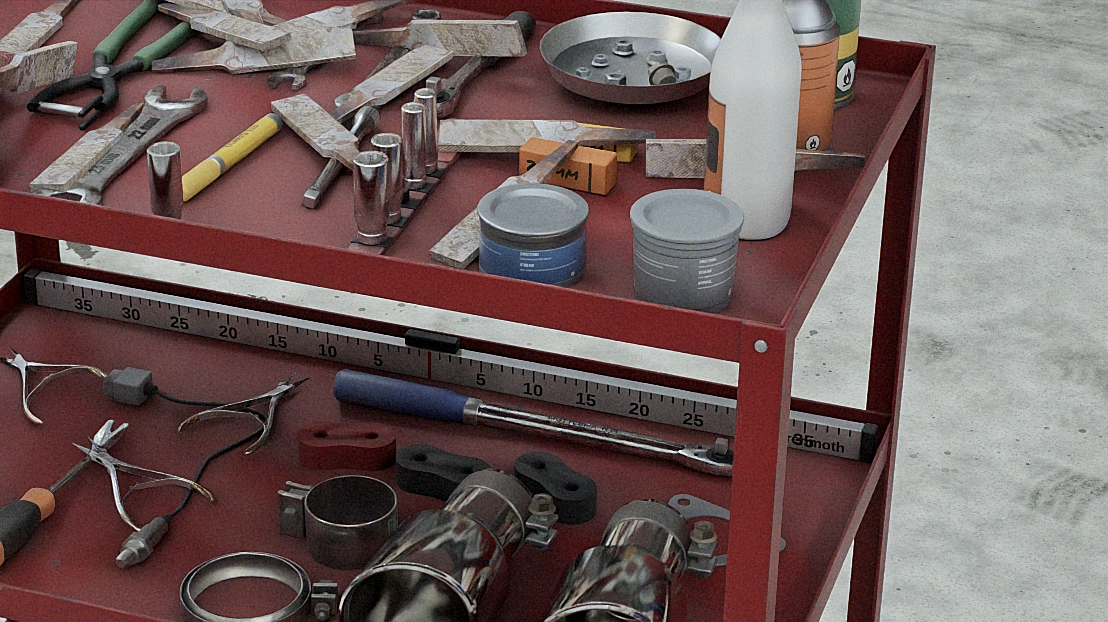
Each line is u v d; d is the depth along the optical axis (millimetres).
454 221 1877
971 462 3215
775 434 1725
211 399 2329
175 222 1807
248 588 2076
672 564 2005
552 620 1901
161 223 1811
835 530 2164
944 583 2986
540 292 1737
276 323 2392
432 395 2289
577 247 1785
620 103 2050
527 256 1770
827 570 2060
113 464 2203
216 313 2408
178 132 2000
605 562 1944
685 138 2007
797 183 1942
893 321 2228
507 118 2033
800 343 3466
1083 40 4386
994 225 3779
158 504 2179
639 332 1726
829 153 1940
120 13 2203
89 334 2427
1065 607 2949
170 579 2085
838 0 2011
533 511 2056
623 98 2019
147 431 2280
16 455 2242
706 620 2050
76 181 1905
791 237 1865
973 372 3408
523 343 3452
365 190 1805
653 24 2133
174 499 2186
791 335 1707
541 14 2196
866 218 3791
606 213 1893
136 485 2182
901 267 2201
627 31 2136
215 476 2218
